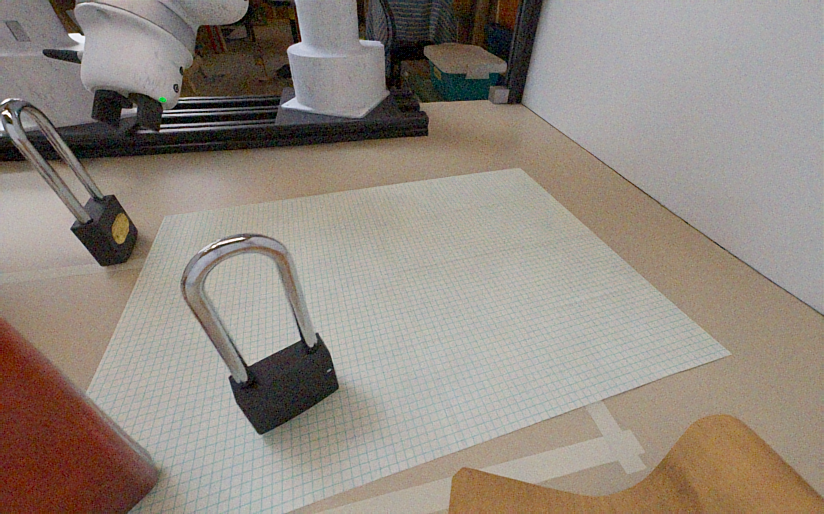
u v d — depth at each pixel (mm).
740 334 262
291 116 485
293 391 188
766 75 295
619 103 443
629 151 437
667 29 371
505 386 223
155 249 314
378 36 2590
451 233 346
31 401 120
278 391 181
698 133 352
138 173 421
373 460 188
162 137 448
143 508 170
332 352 239
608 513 168
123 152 449
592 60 479
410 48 3021
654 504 157
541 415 209
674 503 149
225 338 147
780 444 203
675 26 362
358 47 481
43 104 412
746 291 297
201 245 321
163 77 296
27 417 121
